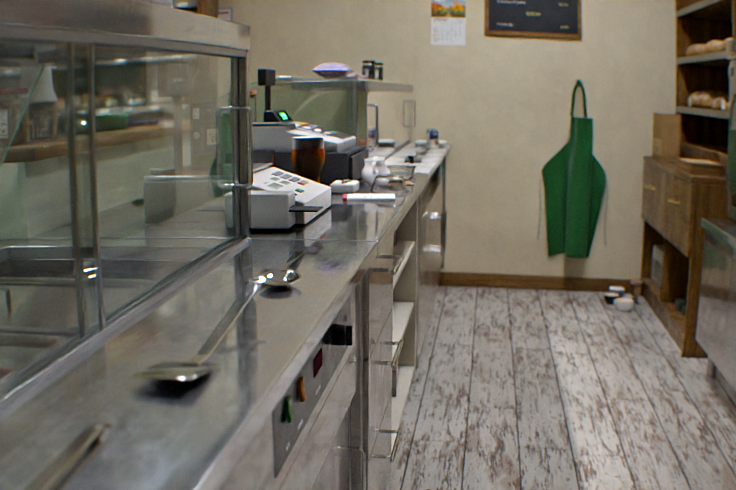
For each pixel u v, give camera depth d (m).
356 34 5.025
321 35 5.054
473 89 5.023
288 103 5.199
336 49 5.067
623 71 4.859
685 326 3.899
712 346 3.375
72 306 1.250
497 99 5.020
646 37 4.777
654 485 2.634
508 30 4.876
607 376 3.688
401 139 5.106
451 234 5.287
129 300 1.257
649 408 3.302
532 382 3.622
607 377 3.675
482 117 5.063
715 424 3.116
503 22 4.866
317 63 5.106
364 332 1.834
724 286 3.214
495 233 5.247
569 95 4.950
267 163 2.237
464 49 4.963
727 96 4.073
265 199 1.867
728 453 2.848
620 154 5.002
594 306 4.895
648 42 4.784
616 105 4.923
